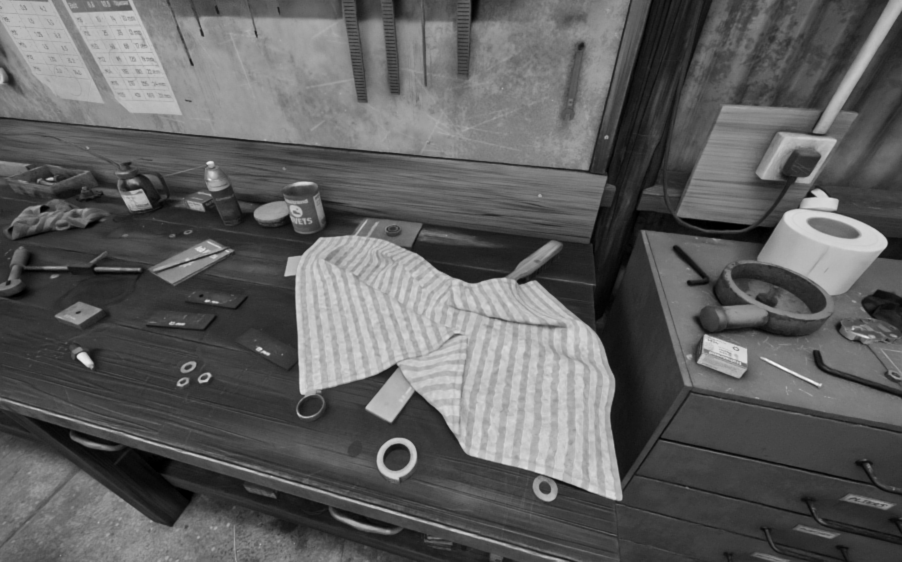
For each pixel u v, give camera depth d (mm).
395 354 638
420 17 731
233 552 1159
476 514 463
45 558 1148
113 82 994
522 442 510
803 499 647
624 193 873
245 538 1189
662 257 810
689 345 614
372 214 1047
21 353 666
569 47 701
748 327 645
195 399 592
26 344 682
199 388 608
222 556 1151
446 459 517
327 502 500
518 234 971
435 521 458
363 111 875
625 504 813
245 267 867
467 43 710
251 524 1219
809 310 659
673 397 584
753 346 612
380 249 873
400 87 821
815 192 753
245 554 1155
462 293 692
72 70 1001
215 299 770
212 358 656
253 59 863
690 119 878
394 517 471
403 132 882
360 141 924
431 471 504
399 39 764
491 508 468
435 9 717
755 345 613
